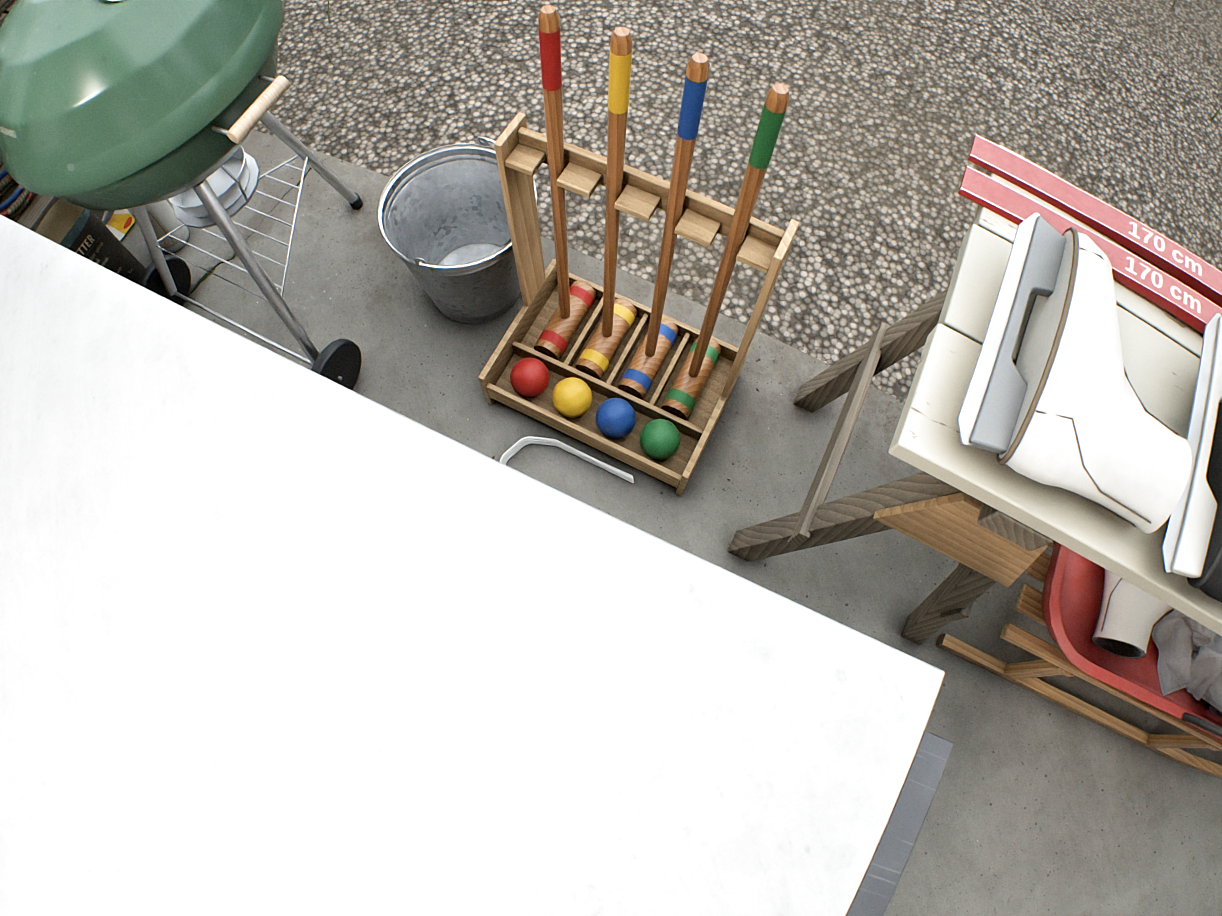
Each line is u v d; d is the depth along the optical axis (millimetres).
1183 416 627
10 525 557
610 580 552
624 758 511
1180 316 655
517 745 514
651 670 531
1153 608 960
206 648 530
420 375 1425
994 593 1298
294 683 524
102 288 634
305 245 1524
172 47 692
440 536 561
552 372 1370
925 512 741
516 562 555
